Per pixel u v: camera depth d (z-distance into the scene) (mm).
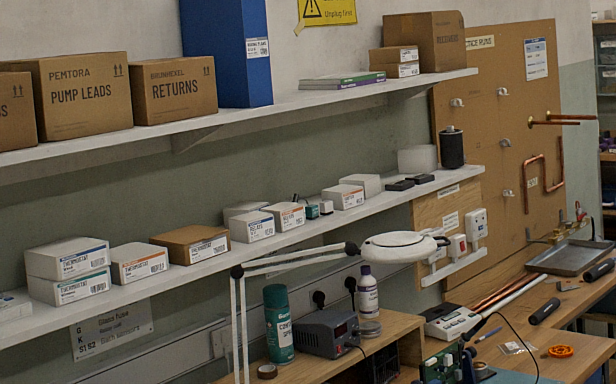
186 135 1955
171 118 1719
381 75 2363
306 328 2098
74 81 1548
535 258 3418
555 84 3601
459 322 2585
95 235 1817
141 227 1919
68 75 1538
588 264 3298
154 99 1683
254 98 1894
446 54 2565
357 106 2576
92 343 1788
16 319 1453
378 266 2571
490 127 3149
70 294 1540
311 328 2089
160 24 1985
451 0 3020
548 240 3284
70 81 1541
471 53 3055
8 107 1427
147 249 1724
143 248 1734
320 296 2315
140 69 1667
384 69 2464
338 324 2076
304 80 2278
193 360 1975
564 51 3759
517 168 3309
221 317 2065
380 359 2246
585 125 3920
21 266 1669
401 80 2367
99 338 1803
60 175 1753
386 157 2685
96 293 1585
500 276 3205
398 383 2256
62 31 1769
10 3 1671
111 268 1648
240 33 1881
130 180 1900
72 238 1652
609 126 5920
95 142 1538
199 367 2038
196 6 1971
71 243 1612
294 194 2176
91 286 1577
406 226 2760
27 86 1457
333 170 2477
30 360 1672
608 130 5902
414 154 2599
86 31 1818
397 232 1942
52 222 1732
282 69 2318
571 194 3780
